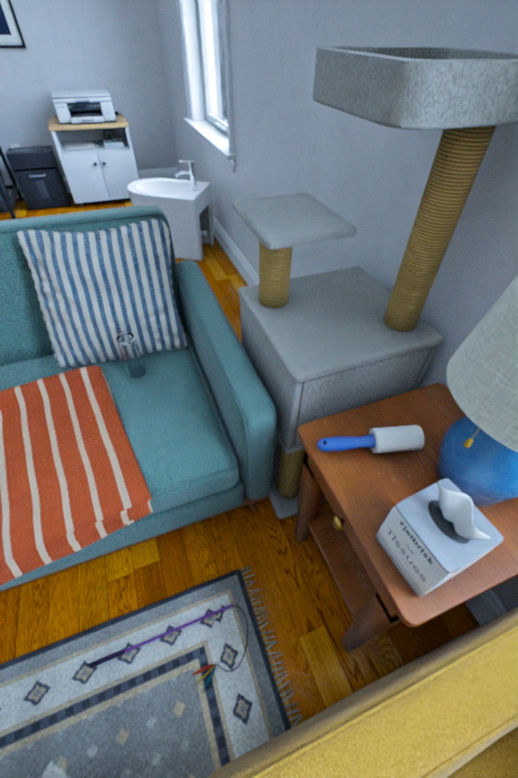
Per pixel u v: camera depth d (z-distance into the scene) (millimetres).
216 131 2389
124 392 1074
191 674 950
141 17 2864
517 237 685
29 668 952
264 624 1035
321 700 924
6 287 1070
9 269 1045
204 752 851
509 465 574
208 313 1077
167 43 2776
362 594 948
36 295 1111
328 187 1233
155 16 2889
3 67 2780
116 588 1096
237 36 1598
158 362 1165
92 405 1006
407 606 566
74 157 2930
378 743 444
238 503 1072
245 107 1711
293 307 930
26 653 977
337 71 551
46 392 1020
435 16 727
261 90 1514
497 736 467
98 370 1078
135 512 808
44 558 745
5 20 2621
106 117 2890
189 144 2932
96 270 999
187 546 1186
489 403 475
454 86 455
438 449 774
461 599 574
